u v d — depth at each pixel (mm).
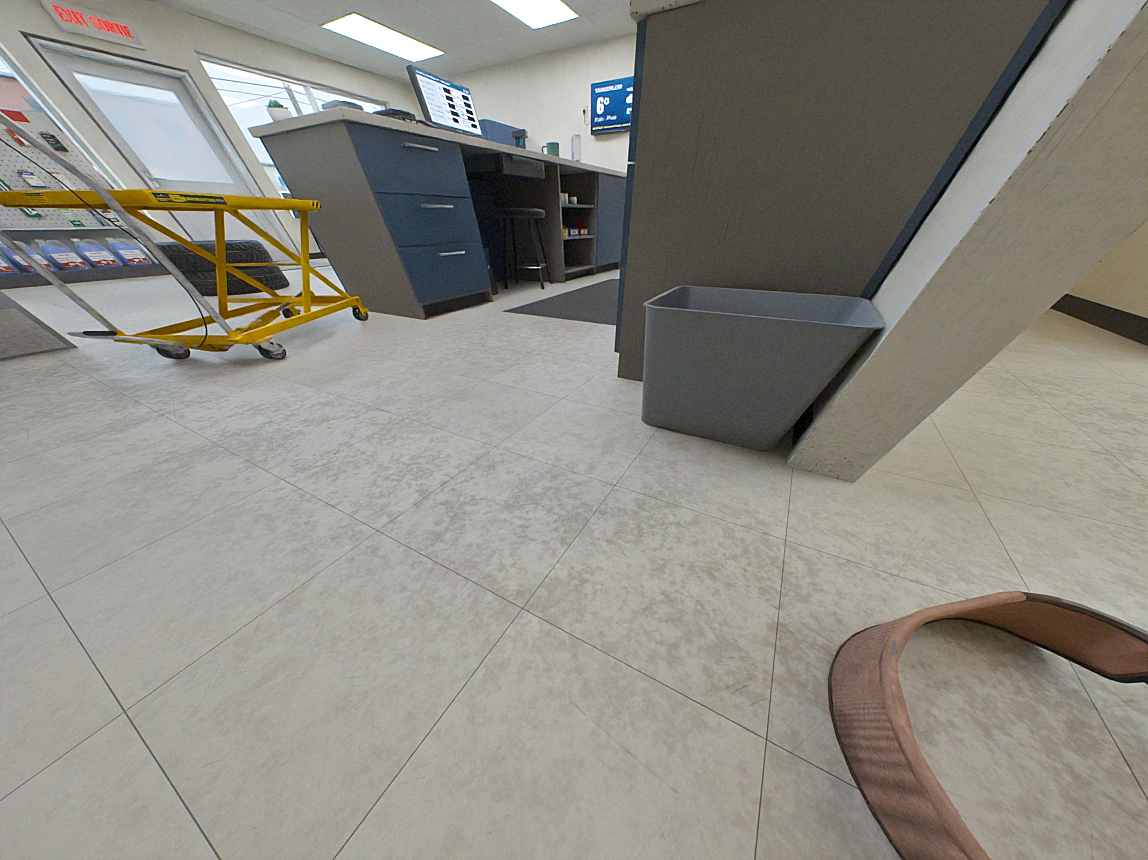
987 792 300
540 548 527
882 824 280
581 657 396
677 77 566
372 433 818
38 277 2804
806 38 483
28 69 2642
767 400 633
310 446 773
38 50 2653
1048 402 924
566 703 358
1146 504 596
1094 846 274
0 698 366
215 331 1600
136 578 489
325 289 2570
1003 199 338
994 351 423
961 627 421
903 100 483
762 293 710
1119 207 312
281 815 292
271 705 359
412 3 3026
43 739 337
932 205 556
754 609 442
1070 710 350
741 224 668
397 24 3347
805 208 609
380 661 394
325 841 280
